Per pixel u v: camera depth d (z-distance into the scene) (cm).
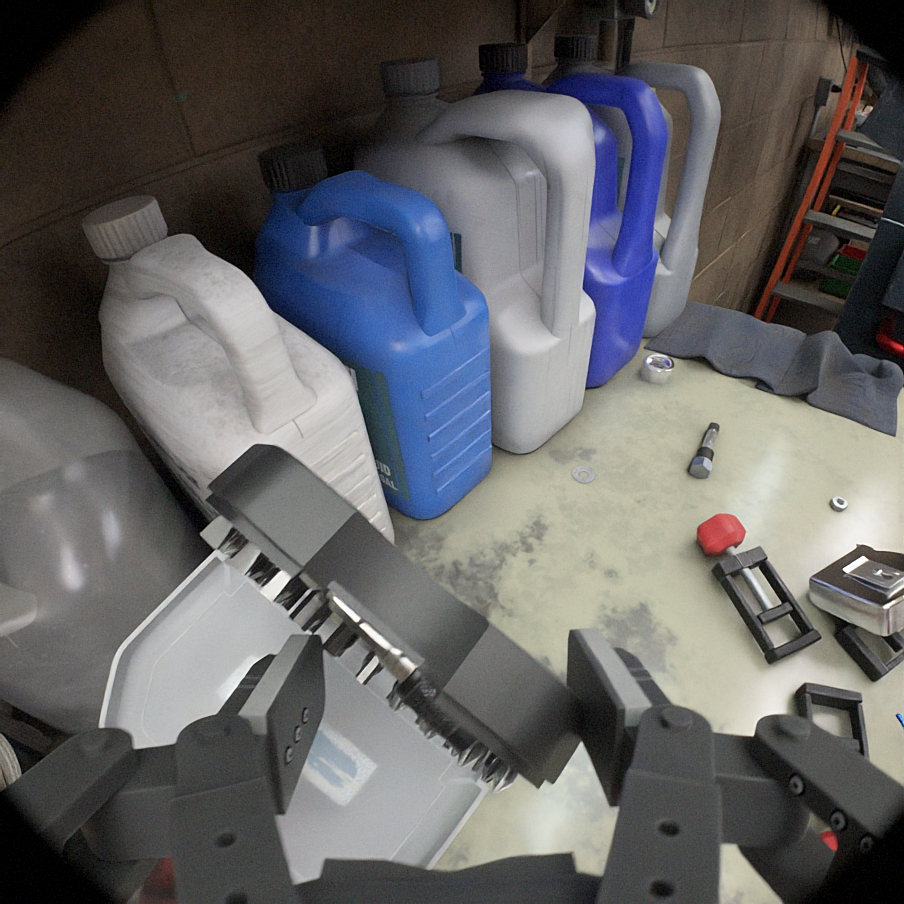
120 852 6.7
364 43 41.3
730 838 7.3
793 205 205.0
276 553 10.2
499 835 27.4
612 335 50.7
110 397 40.0
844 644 33.0
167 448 28.7
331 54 39.7
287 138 41.0
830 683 31.7
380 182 30.2
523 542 41.8
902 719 27.8
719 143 111.2
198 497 32.3
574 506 44.2
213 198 38.9
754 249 182.7
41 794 5.7
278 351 24.8
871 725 29.3
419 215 28.1
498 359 41.7
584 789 28.8
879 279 73.8
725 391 53.9
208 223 39.6
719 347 57.7
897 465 44.9
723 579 36.4
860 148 161.0
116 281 28.9
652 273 50.9
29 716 32.6
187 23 30.7
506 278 41.4
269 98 38.0
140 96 31.2
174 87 32.7
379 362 31.8
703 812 5.4
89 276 34.6
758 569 38.5
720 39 88.6
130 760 7.1
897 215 66.8
